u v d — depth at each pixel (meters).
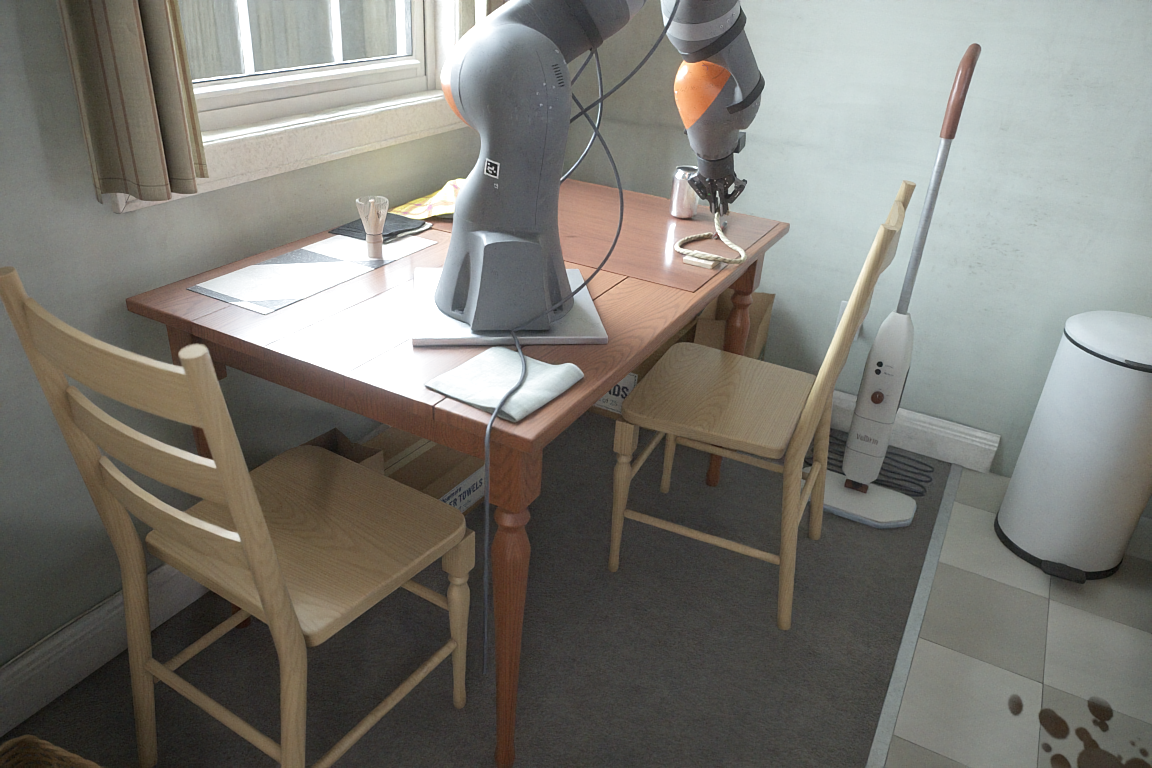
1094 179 2.103
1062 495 2.033
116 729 1.552
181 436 1.714
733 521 2.224
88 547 1.592
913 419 2.555
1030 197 2.185
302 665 1.174
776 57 2.350
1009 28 2.066
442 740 1.573
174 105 1.317
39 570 1.516
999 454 2.480
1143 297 2.151
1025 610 1.986
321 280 1.544
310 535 1.377
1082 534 2.042
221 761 1.506
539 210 1.342
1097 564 2.077
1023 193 2.189
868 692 1.737
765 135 2.447
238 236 1.703
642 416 1.791
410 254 1.698
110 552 1.639
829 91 2.319
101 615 1.650
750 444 1.723
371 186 2.008
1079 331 1.947
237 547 1.088
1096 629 1.943
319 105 1.884
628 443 1.834
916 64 2.192
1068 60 2.035
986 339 2.373
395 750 1.548
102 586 1.644
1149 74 1.971
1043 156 2.136
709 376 1.968
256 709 1.609
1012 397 2.400
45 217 1.354
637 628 1.858
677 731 1.623
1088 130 2.070
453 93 1.294
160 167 1.321
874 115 2.288
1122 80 1.999
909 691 1.746
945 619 1.943
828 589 2.009
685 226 1.970
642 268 1.702
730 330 2.132
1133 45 1.964
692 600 1.948
